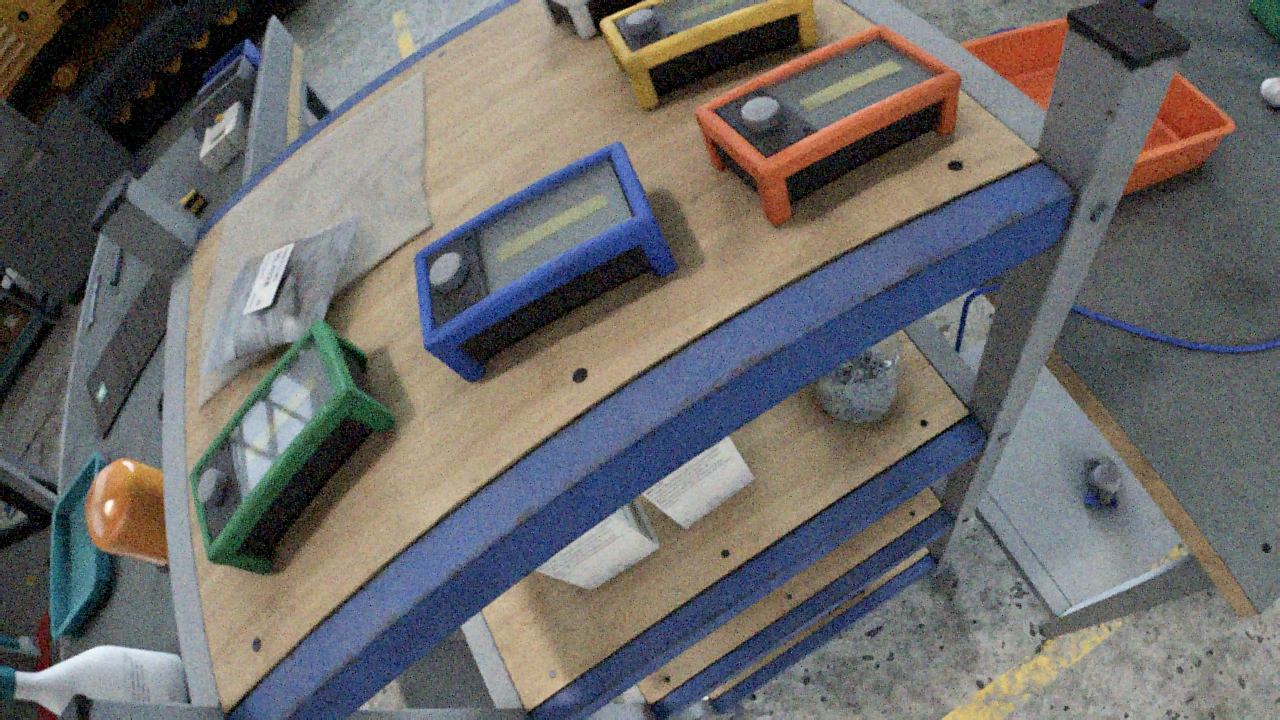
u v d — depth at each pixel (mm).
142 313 557
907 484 568
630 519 492
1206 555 530
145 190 230
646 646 528
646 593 539
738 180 270
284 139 643
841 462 572
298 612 213
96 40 1453
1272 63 715
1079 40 205
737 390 253
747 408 271
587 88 295
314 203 281
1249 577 506
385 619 215
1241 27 741
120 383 522
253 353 249
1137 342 565
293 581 217
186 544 221
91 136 1346
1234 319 576
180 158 681
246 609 213
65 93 1488
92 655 310
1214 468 532
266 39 651
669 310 250
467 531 225
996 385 499
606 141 280
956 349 678
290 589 216
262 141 570
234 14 2048
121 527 303
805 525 558
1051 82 663
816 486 566
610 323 248
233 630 210
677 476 464
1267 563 509
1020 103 288
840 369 587
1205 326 572
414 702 1091
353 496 228
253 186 296
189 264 279
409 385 242
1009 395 497
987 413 551
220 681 203
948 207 266
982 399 542
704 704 1077
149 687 367
